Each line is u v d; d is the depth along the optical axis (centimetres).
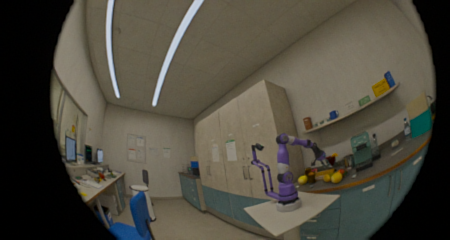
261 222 39.3
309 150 133.3
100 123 179.1
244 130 156.2
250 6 122.7
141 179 216.0
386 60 74.3
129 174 197.8
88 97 113.9
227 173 162.1
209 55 183.1
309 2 117.4
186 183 248.0
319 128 120.5
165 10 104.0
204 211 181.3
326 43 140.7
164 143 319.4
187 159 343.8
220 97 308.0
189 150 363.2
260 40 171.8
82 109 89.8
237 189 140.3
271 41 175.5
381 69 80.4
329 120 113.6
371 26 87.1
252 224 103.8
